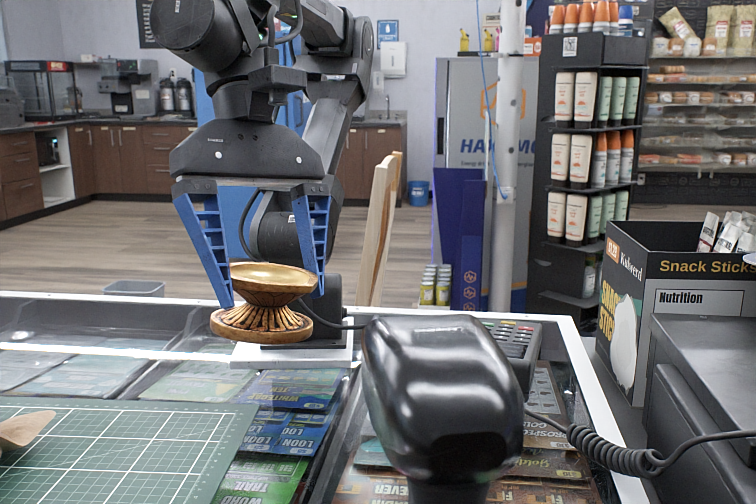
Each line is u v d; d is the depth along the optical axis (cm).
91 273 460.8
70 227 606.0
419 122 732.3
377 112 733.6
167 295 413.4
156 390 75.6
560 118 224.5
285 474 60.2
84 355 87.4
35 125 629.6
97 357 86.6
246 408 63.7
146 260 494.2
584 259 233.2
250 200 77.2
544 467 60.4
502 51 233.5
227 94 56.8
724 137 677.0
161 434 59.0
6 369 81.8
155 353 84.0
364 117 692.1
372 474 60.2
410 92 725.2
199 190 53.1
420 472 26.2
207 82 57.7
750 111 683.8
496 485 58.3
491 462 26.1
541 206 243.1
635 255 73.8
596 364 86.1
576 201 225.2
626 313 76.7
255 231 74.0
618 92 225.7
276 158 58.8
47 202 665.3
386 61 707.4
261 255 75.0
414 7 701.8
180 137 703.3
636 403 74.3
